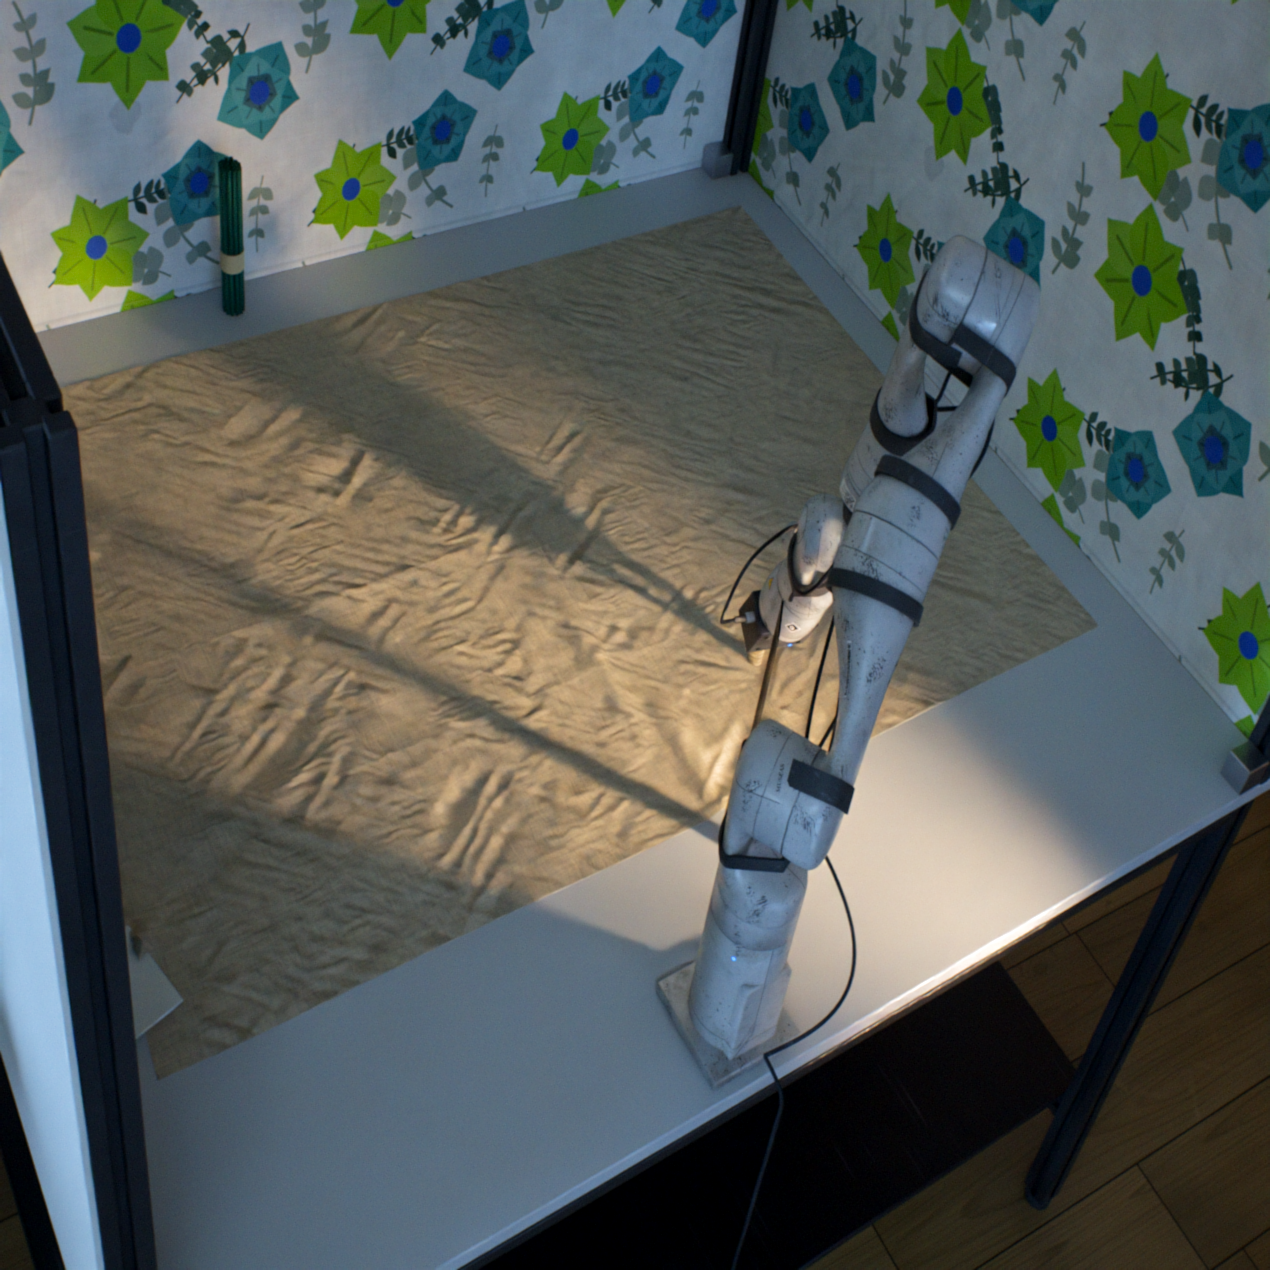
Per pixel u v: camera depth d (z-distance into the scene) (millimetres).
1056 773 2030
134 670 1907
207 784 1821
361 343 2353
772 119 2718
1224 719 2137
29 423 788
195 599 1992
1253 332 1974
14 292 847
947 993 2610
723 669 2054
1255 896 3162
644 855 1853
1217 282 2004
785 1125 2417
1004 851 1938
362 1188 1553
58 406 807
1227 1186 2749
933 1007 2589
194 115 2214
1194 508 2114
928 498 1496
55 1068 1132
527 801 1875
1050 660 2157
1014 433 2377
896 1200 2368
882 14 2426
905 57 2403
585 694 1992
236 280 2316
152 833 1769
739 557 2189
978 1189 2674
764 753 1498
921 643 2139
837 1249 2570
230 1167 1546
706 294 2560
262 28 2199
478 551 2120
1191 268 2034
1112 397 2195
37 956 1070
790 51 2636
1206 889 2215
